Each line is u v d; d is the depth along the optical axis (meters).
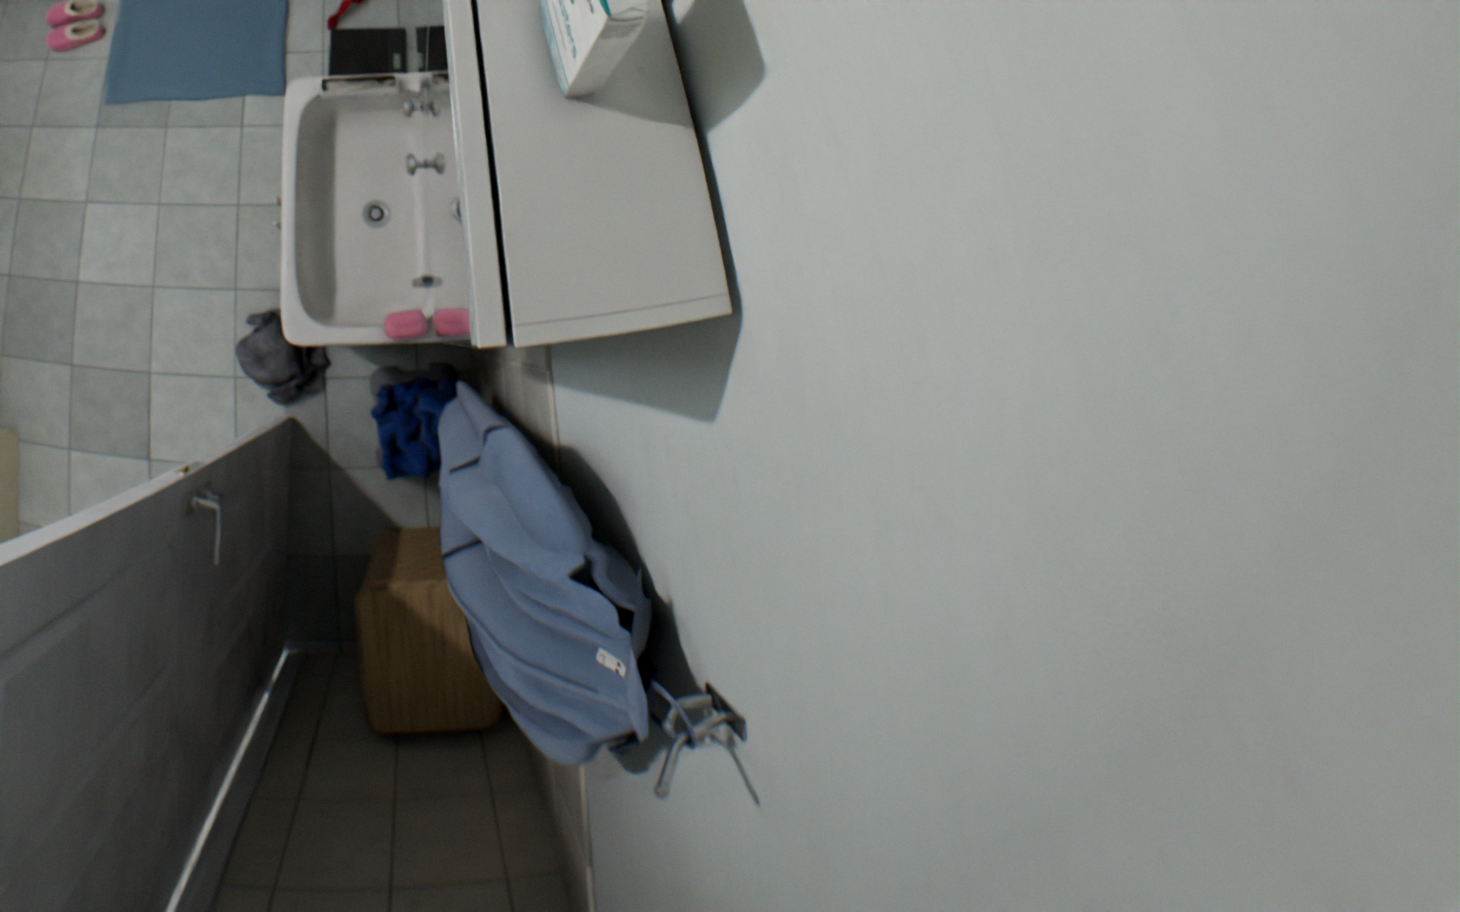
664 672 0.328
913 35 0.195
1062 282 0.120
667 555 0.367
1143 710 0.053
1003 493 0.120
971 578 0.119
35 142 2.162
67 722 0.363
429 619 1.016
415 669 0.944
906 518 0.158
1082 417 0.101
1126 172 0.104
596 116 0.373
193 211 2.070
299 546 1.497
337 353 1.844
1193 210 0.083
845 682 0.155
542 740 0.339
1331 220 0.051
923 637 0.128
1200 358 0.073
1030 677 0.083
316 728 0.909
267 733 0.866
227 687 0.825
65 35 2.336
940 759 0.097
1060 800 0.058
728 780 0.205
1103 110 0.113
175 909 0.373
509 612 0.422
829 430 0.220
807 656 0.185
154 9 2.486
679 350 0.394
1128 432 0.086
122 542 0.592
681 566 0.341
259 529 1.237
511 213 0.341
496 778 0.717
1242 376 0.062
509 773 0.730
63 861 0.263
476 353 1.730
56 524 0.501
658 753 0.300
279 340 1.772
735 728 0.212
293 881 0.452
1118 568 0.074
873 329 0.204
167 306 1.887
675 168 0.356
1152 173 0.096
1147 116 0.099
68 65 2.343
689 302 0.314
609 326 0.308
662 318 0.309
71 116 2.229
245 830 0.555
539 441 0.822
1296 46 0.062
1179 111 0.090
